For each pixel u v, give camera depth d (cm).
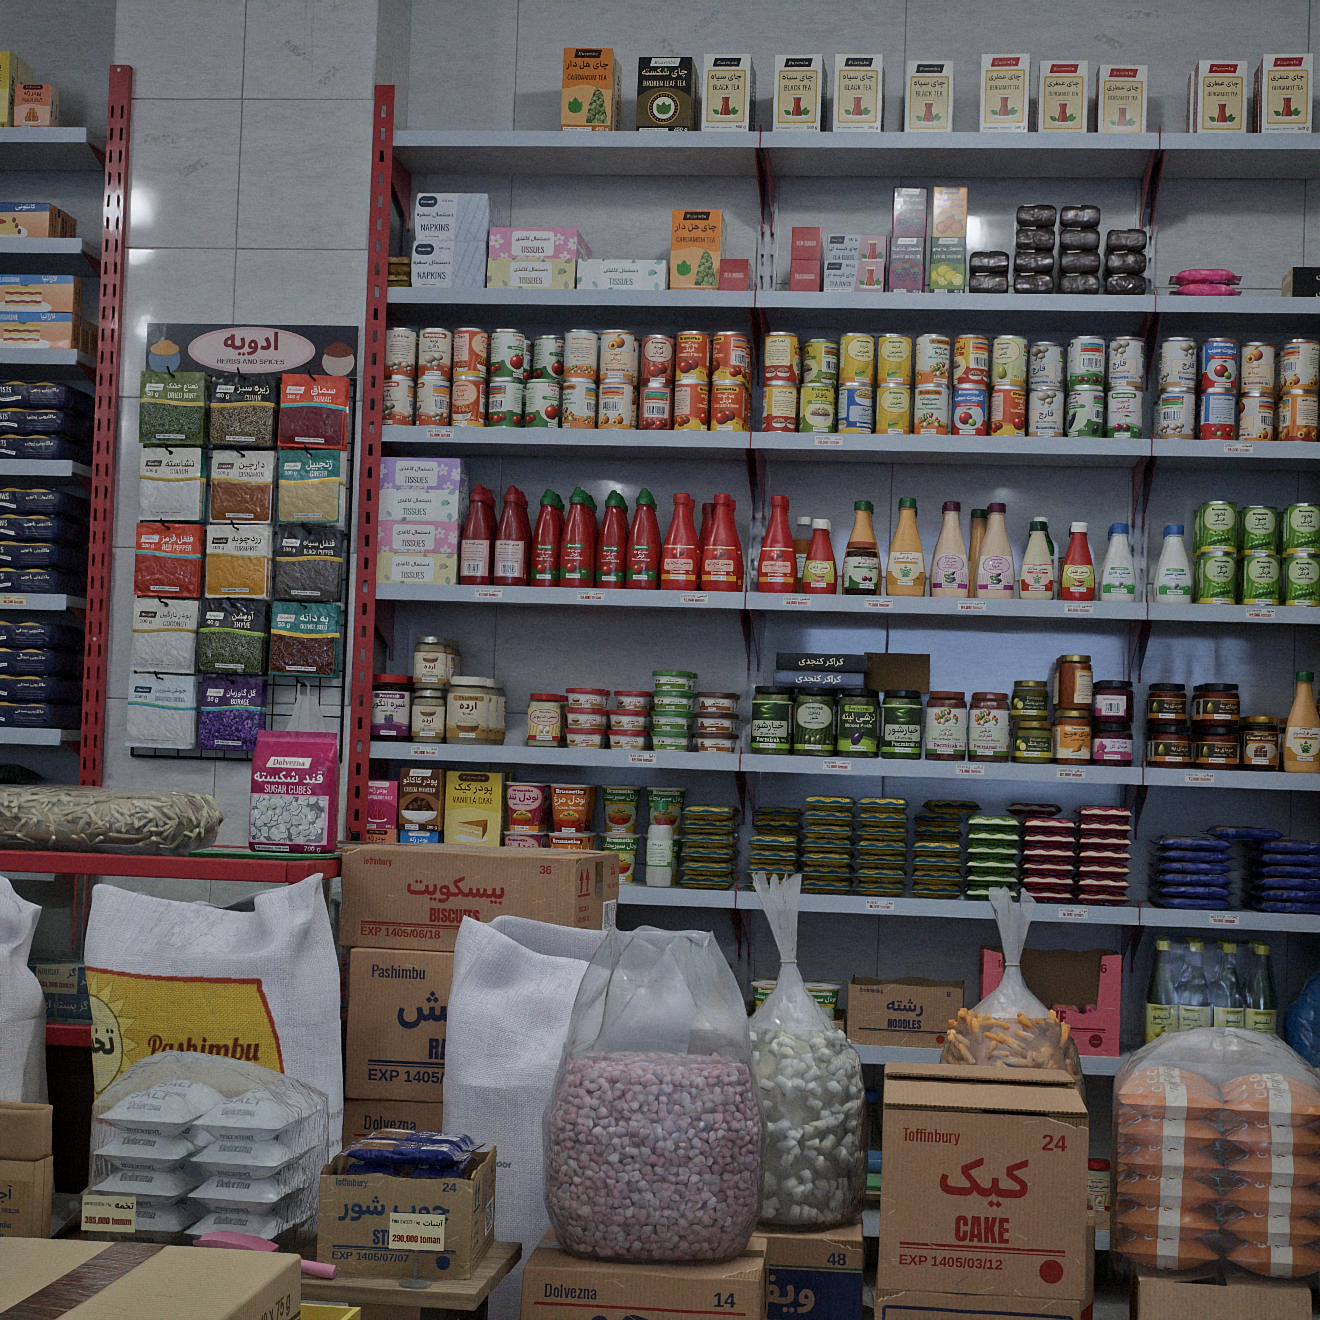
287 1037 342.4
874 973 536.6
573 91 521.5
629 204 550.4
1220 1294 328.9
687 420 515.5
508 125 554.6
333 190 524.7
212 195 527.9
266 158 526.8
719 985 511.1
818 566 516.0
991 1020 387.9
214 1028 341.9
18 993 356.1
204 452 521.1
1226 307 501.8
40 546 531.1
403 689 521.7
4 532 532.2
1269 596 499.4
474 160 538.9
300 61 526.8
